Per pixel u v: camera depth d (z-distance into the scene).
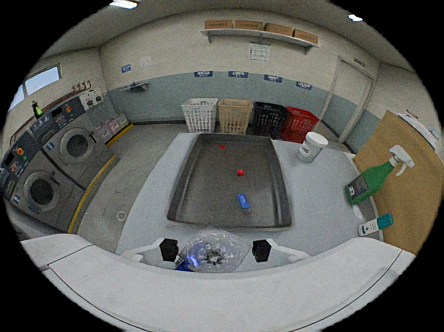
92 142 1.019
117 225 0.876
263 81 1.519
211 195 0.292
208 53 1.186
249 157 0.394
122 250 0.164
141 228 0.217
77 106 0.642
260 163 0.375
